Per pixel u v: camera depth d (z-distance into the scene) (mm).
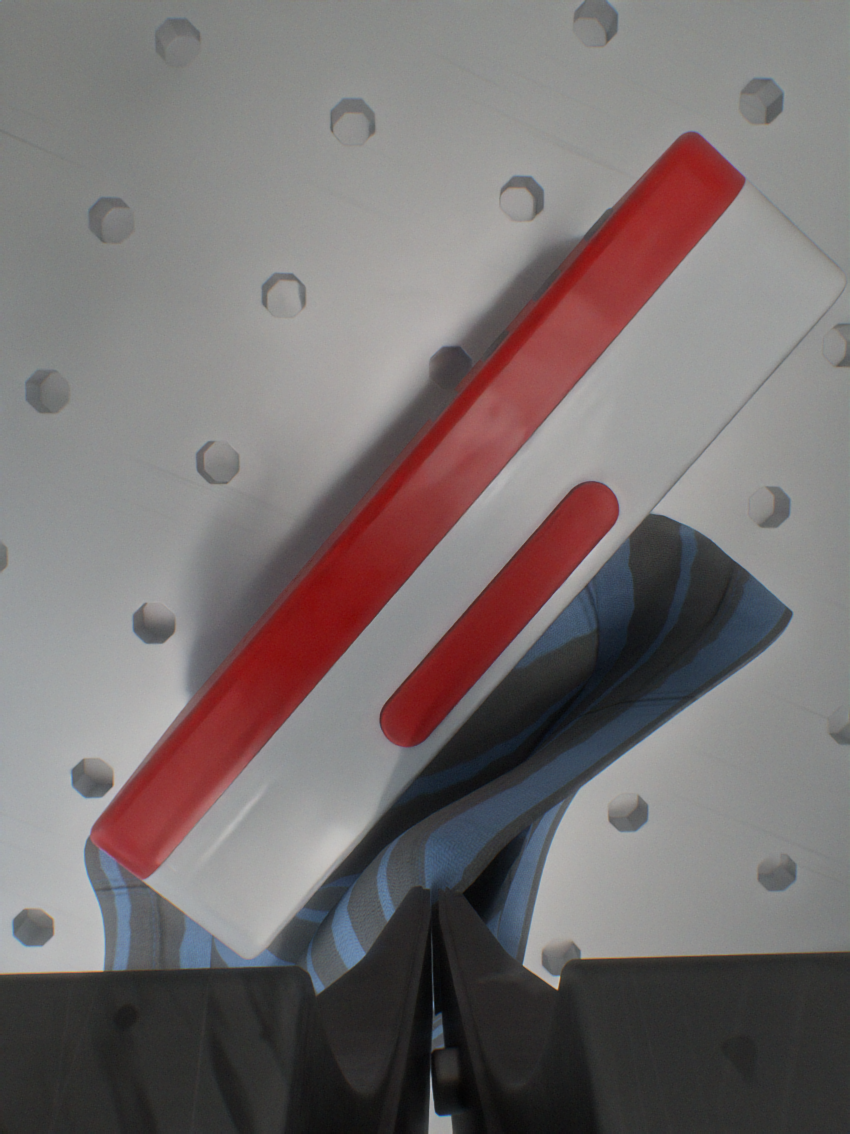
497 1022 85
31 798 285
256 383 272
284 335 271
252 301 269
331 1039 82
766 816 294
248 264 268
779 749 292
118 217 276
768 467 281
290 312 281
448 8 261
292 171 265
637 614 268
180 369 271
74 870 288
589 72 265
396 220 268
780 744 292
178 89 261
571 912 296
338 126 275
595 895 296
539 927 296
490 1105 70
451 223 268
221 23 259
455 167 266
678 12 263
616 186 269
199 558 278
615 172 268
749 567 284
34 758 283
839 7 265
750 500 294
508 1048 78
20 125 261
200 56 260
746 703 290
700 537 269
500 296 271
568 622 241
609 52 264
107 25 258
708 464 280
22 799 285
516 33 263
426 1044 118
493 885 224
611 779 291
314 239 267
